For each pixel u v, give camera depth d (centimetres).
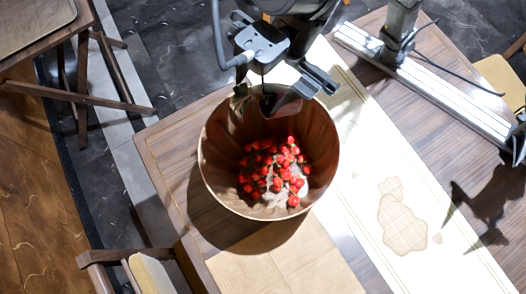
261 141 80.7
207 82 177.6
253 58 35.4
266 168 76.5
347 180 80.8
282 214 73.6
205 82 177.6
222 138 72.8
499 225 75.4
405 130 85.6
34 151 131.0
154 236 147.3
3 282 77.7
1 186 97.8
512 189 78.7
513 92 119.8
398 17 67.2
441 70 92.5
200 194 80.0
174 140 85.5
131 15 196.9
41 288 90.5
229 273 72.5
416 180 80.3
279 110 50.9
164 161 83.3
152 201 153.6
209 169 65.4
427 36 97.0
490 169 81.0
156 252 90.1
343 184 80.4
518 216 76.0
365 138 84.9
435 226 75.9
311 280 71.7
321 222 77.1
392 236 75.4
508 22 192.2
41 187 122.3
